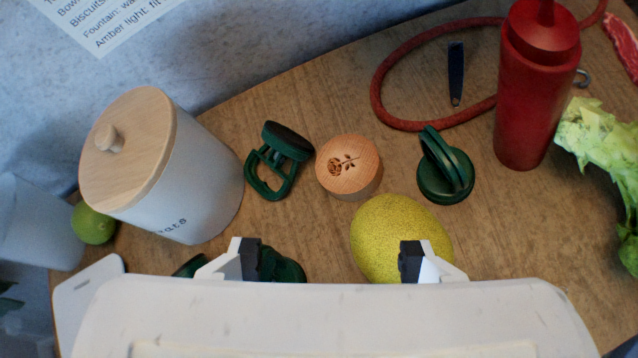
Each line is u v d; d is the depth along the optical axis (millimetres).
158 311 135
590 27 355
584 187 315
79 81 371
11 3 236
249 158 409
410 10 439
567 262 303
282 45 441
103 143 293
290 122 430
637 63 315
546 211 322
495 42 386
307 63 449
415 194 365
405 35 422
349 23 437
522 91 226
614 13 349
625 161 237
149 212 319
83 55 342
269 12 389
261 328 132
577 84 344
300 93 438
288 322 136
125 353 115
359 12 424
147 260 435
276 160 391
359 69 425
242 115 454
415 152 377
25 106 359
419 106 390
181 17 355
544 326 131
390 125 386
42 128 405
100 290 141
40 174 480
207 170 353
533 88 215
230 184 391
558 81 201
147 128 310
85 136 455
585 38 354
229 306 141
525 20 192
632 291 272
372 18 438
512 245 324
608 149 247
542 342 124
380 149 389
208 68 436
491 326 134
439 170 346
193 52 405
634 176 239
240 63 447
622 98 323
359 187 358
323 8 405
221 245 410
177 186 322
